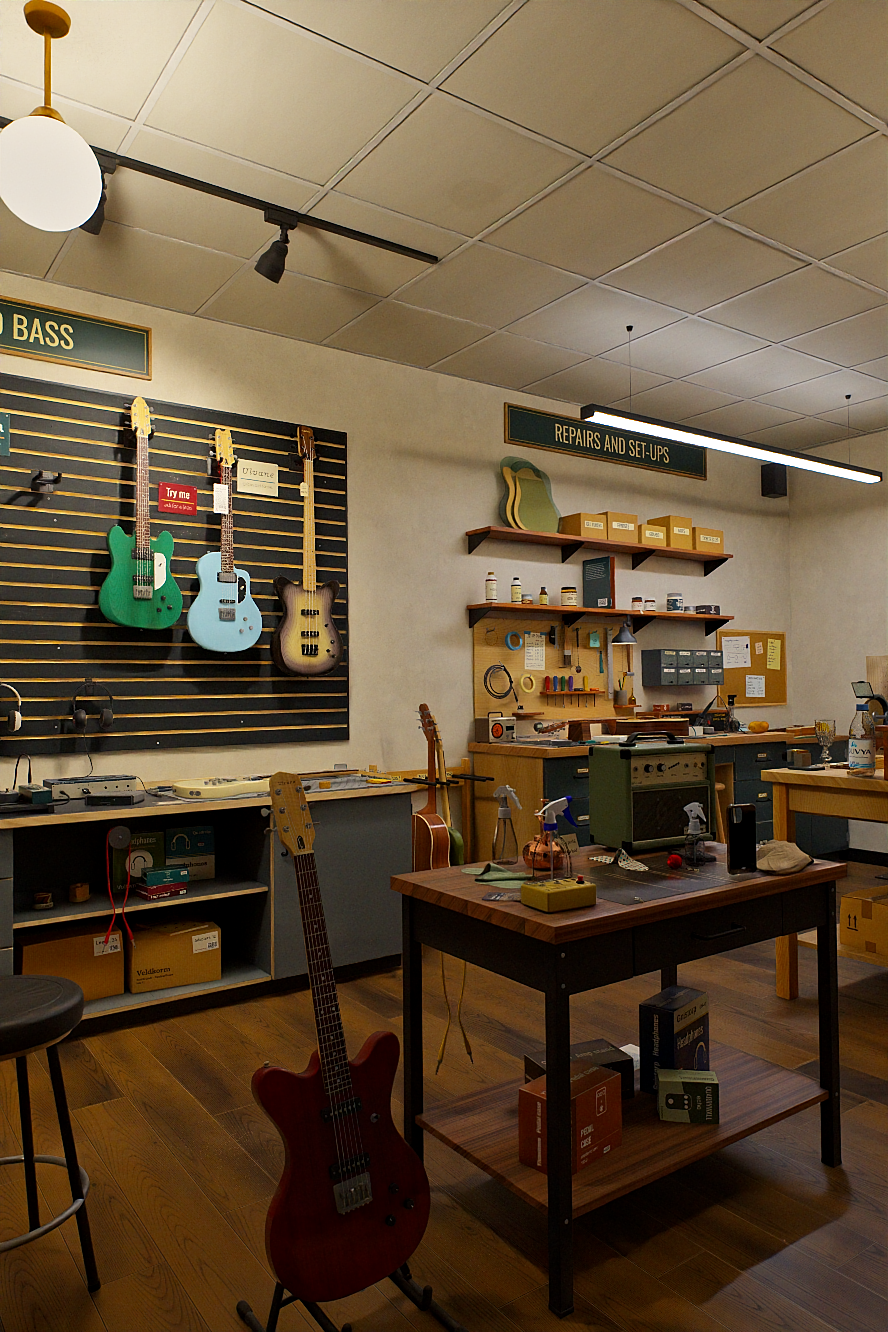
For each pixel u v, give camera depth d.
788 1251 1.952
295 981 3.695
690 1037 2.312
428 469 4.781
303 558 4.194
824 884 2.301
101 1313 1.780
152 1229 2.056
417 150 2.835
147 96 2.566
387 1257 1.746
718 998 3.526
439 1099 2.688
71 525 3.723
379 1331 1.722
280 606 4.252
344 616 4.464
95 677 3.763
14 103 2.588
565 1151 1.768
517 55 2.412
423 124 2.704
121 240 3.382
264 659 4.199
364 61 2.423
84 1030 3.220
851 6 2.251
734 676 6.191
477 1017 3.351
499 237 3.389
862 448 6.158
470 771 4.892
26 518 3.625
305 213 3.204
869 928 3.364
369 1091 1.810
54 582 3.680
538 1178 1.902
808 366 4.807
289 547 4.286
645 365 4.765
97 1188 2.228
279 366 4.300
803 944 3.517
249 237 3.370
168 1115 2.606
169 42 2.351
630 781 2.441
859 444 6.176
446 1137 2.082
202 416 4.056
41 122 2.146
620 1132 2.034
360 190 3.059
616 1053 2.297
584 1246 1.977
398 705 4.638
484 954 1.968
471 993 3.614
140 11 2.242
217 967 3.533
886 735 3.158
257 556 4.192
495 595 4.817
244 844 3.803
